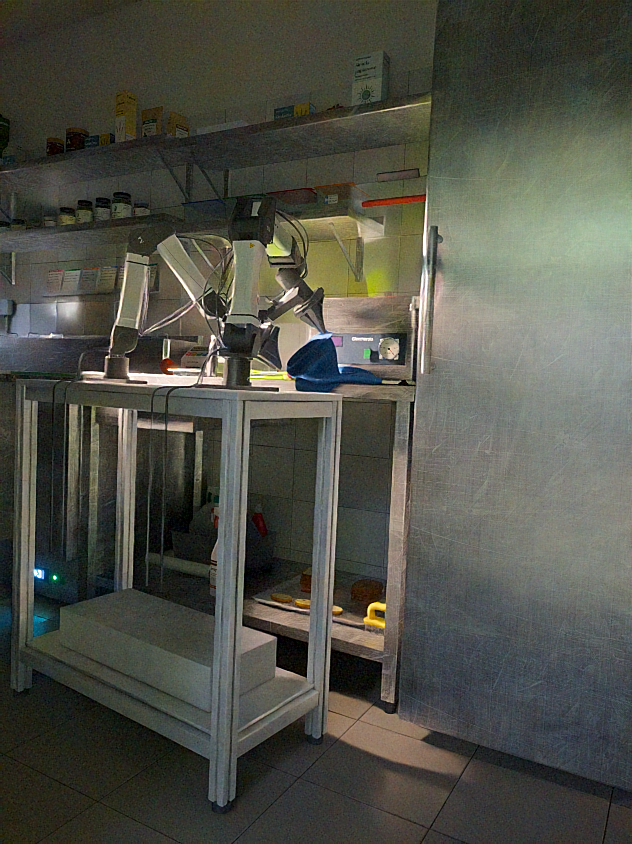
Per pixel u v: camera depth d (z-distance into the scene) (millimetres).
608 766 1414
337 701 1826
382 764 1532
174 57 2885
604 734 1416
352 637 1847
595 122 1391
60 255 3279
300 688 1571
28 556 1756
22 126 3400
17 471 1736
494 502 1520
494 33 1490
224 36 2749
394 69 2379
